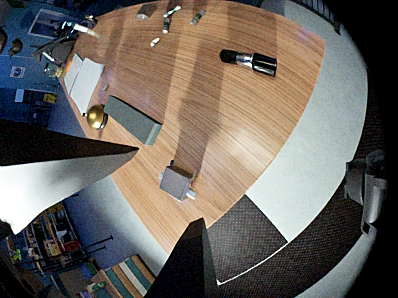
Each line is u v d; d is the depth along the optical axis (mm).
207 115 233
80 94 568
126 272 1438
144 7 279
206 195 238
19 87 3412
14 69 2794
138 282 1384
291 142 726
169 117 282
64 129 3570
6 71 2582
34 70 3442
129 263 1563
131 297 1175
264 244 825
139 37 333
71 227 3257
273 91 156
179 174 239
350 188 59
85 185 64
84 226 2879
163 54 283
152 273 1583
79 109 564
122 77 377
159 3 277
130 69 355
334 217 418
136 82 340
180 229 272
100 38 500
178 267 55
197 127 246
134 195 353
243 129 196
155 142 306
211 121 229
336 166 451
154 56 300
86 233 2852
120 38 394
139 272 1512
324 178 534
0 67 2272
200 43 224
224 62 193
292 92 135
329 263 313
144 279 1452
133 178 353
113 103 360
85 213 2757
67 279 2360
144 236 1663
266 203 855
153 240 1572
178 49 257
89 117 399
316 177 586
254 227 900
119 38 398
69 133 3251
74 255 3035
